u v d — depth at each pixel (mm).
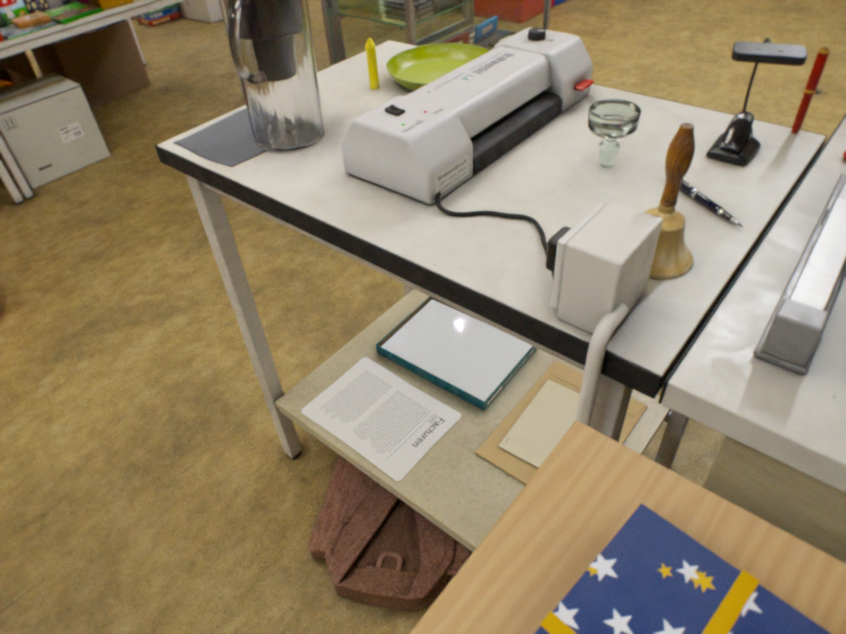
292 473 1533
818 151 860
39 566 1387
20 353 1938
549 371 1403
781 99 2957
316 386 1423
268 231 2373
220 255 1123
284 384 1762
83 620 1288
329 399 1387
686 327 596
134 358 1886
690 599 337
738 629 324
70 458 1612
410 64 1165
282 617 1267
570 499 443
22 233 2489
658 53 3514
